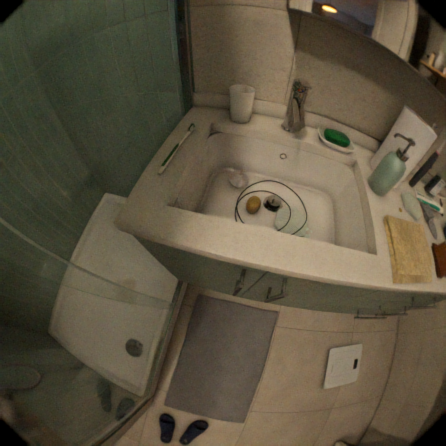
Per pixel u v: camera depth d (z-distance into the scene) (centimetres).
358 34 18.6
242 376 80.9
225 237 31.3
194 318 98.5
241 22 27.5
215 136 50.8
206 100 51.5
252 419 64.7
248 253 29.9
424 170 32.0
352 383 68.9
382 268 27.6
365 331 87.8
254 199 49.1
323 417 58.1
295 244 30.6
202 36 33.0
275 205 51.8
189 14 26.6
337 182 51.0
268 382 78.4
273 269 29.6
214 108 52.9
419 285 24.4
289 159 51.8
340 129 45.7
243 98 40.5
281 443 50.2
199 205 53.5
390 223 30.7
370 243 32.4
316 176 53.3
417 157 26.3
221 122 48.4
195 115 50.6
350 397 62.7
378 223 32.7
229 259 30.6
